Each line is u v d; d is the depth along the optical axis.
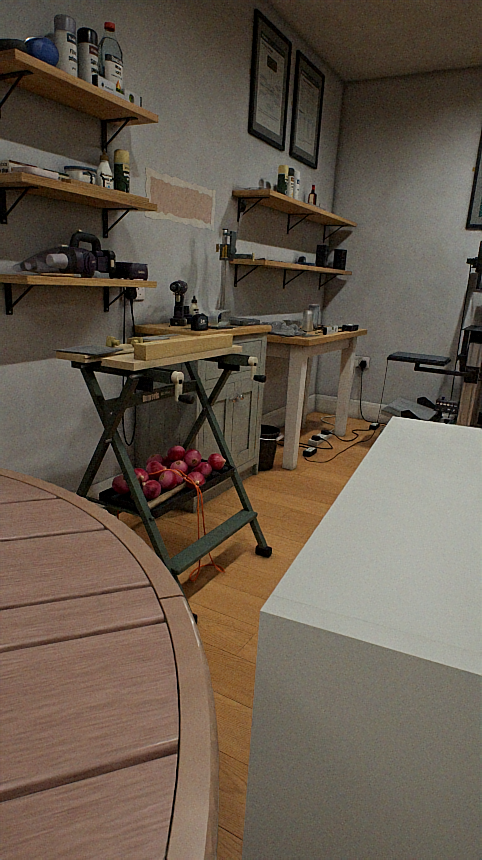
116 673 0.377
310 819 0.459
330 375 4.359
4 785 0.292
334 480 2.915
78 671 0.377
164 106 2.254
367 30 3.036
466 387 3.262
